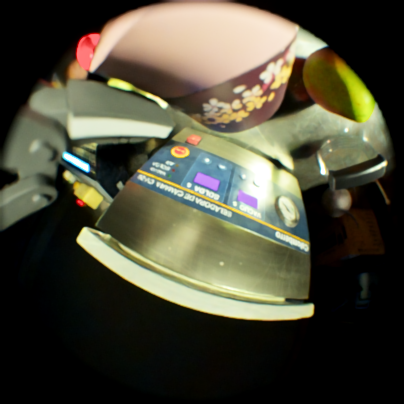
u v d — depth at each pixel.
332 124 0.106
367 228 0.130
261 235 0.135
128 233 0.108
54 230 0.483
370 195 0.122
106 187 0.418
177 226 0.123
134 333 0.356
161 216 0.125
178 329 0.423
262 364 0.281
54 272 0.357
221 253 0.117
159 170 0.156
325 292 0.518
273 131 0.190
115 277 0.497
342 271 0.513
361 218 0.158
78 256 0.480
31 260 0.254
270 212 0.157
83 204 0.350
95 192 0.394
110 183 0.433
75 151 0.304
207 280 0.101
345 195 0.154
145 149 0.382
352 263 0.190
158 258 0.103
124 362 0.216
